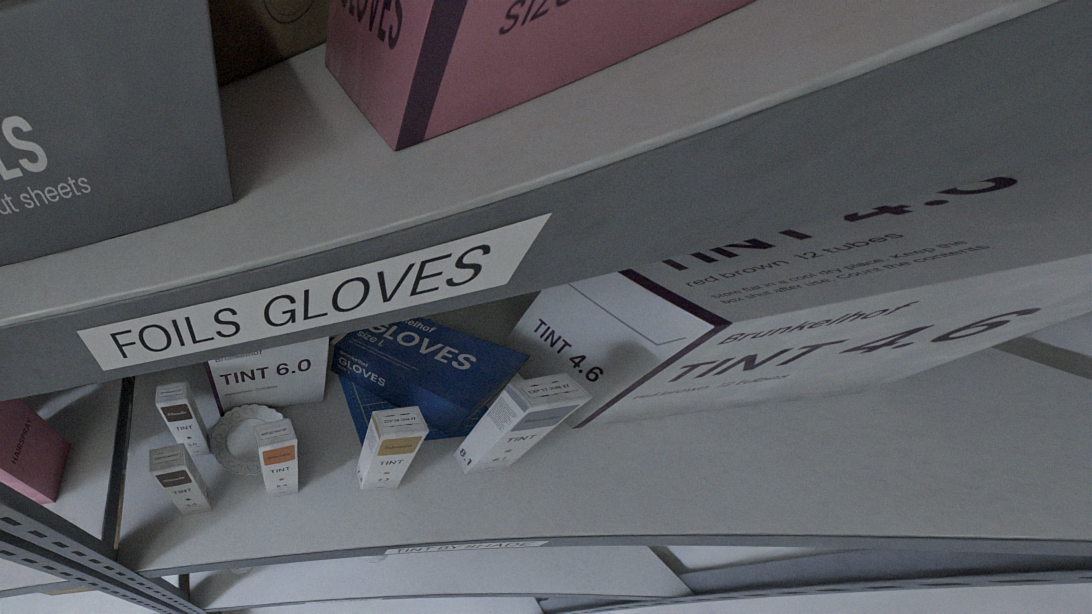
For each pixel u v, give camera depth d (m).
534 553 0.768
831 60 0.109
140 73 0.121
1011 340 0.481
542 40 0.126
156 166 0.139
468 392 0.468
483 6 0.119
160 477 0.415
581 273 0.138
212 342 0.151
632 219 0.124
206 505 0.500
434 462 0.490
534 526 0.428
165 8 0.112
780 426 0.448
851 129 0.114
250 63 0.233
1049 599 0.503
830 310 0.349
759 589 0.638
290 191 0.147
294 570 0.836
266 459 0.412
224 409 0.598
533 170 0.116
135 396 0.692
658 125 0.112
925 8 0.110
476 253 0.126
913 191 0.130
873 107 0.111
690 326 0.364
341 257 0.124
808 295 0.352
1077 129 0.123
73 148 0.134
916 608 0.562
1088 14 0.105
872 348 0.394
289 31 0.225
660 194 0.119
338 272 0.128
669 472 0.438
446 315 0.632
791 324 0.358
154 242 0.150
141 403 0.677
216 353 0.157
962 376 0.452
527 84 0.133
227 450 0.553
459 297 0.141
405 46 0.131
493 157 0.125
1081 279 0.351
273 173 0.159
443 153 0.134
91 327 0.142
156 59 0.119
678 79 0.121
